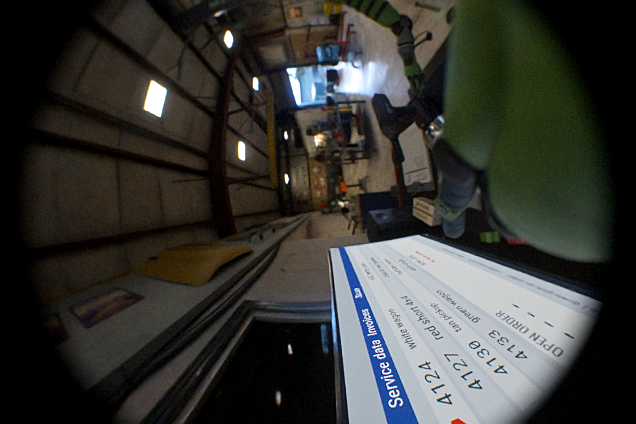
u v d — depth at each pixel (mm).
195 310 631
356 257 437
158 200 2232
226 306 713
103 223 1109
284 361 1598
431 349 99
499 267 176
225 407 456
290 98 8697
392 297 216
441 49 868
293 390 1520
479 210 311
